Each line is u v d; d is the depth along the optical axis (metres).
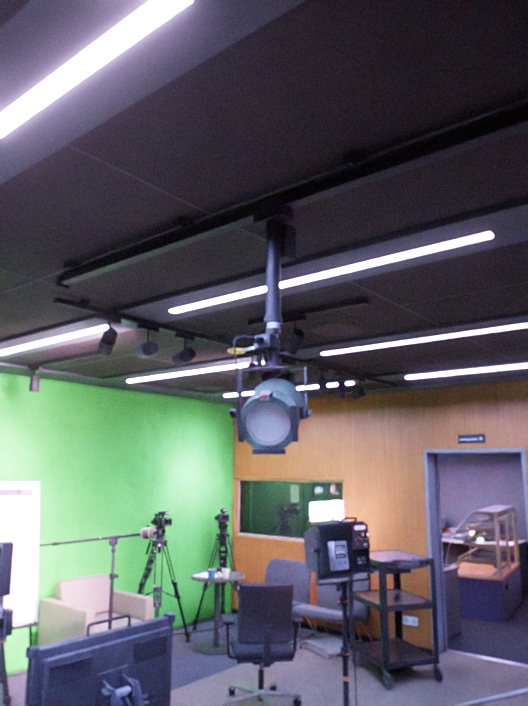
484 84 1.403
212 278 2.855
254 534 7.707
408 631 6.134
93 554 6.158
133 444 6.741
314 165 1.785
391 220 2.179
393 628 6.242
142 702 1.874
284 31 1.237
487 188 1.926
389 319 3.618
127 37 1.208
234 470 8.011
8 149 1.654
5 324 3.797
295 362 4.728
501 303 3.253
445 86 1.411
